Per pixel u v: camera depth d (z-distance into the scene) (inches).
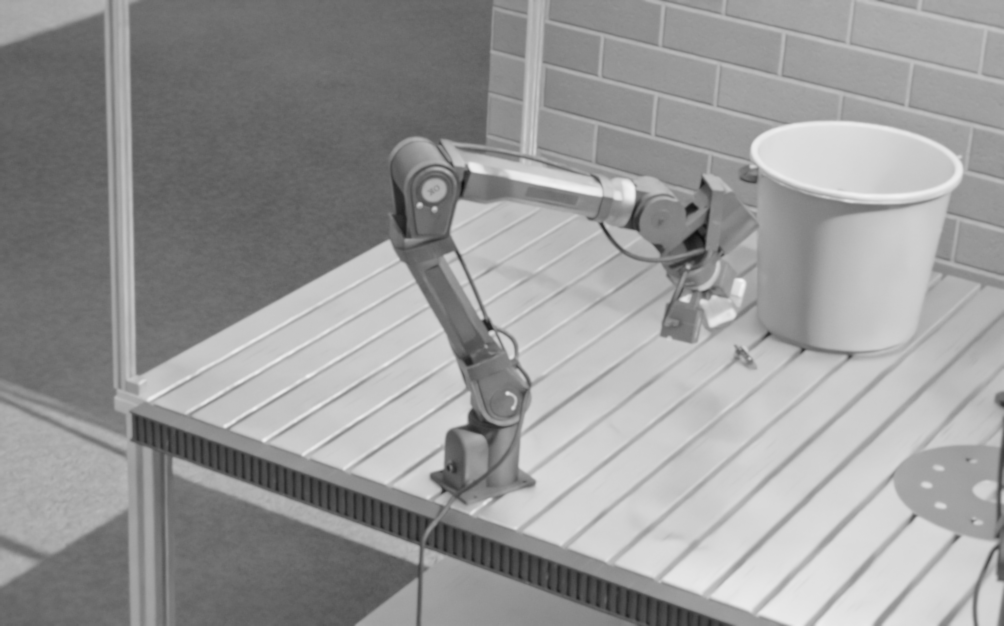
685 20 140.52
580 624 140.84
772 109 139.25
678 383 116.37
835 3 134.54
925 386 117.93
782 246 119.04
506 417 103.28
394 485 105.30
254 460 107.71
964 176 133.68
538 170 100.44
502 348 103.58
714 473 108.49
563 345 119.76
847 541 102.72
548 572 100.67
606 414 113.18
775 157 123.63
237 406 111.66
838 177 125.78
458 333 101.54
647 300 125.49
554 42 146.38
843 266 117.61
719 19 139.18
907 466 109.34
